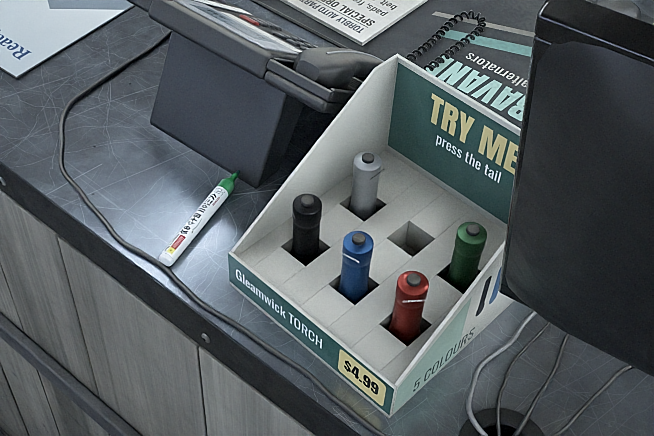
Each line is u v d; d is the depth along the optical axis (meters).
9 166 0.902
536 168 0.522
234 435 0.902
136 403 1.055
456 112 0.788
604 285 0.553
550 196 0.523
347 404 0.739
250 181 0.896
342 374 0.748
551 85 0.455
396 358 0.726
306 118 0.970
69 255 0.922
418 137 0.842
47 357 1.178
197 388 0.896
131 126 0.949
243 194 0.891
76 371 1.146
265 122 0.870
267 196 0.890
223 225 0.863
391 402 0.713
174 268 0.825
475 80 1.019
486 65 1.038
